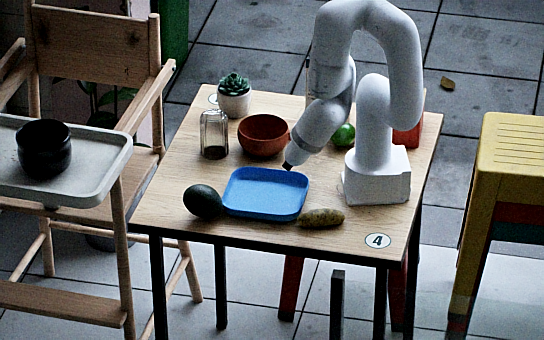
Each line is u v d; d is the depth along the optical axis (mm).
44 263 4416
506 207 3922
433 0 5756
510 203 3914
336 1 3190
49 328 4281
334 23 3168
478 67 5386
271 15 5658
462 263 4026
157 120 3918
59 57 3902
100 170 3506
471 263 4019
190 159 3624
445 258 4542
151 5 4616
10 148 3571
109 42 3837
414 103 3268
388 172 3453
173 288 4140
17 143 3437
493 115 4070
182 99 5207
